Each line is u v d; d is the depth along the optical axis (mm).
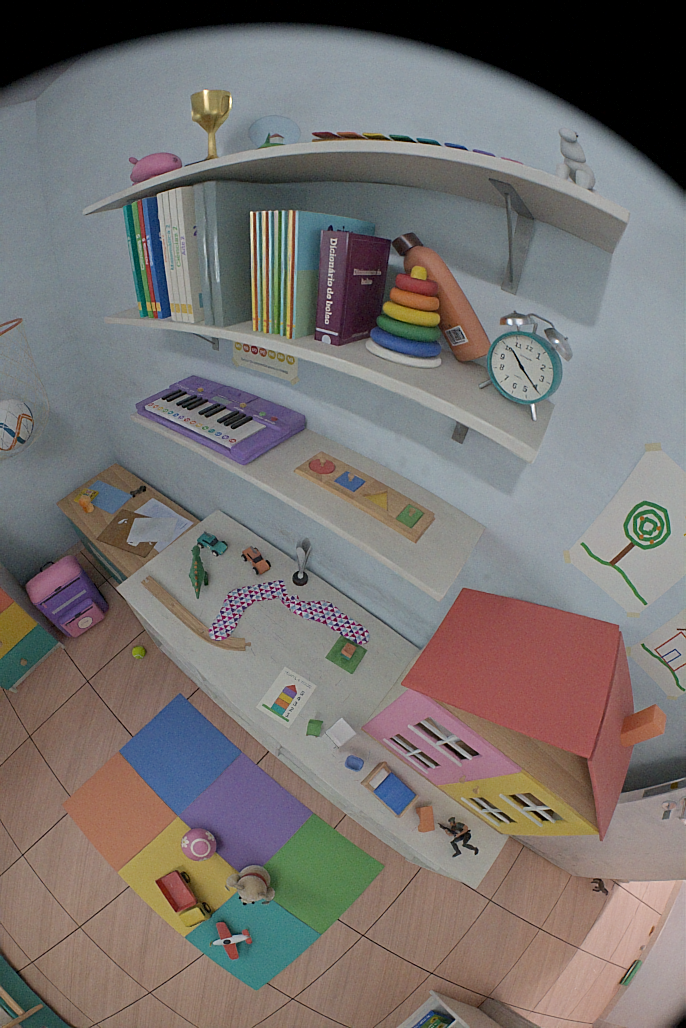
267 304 393
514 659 513
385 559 589
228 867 1174
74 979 801
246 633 1090
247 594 1152
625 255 117
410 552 594
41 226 629
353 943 984
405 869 1151
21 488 1457
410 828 784
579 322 256
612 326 219
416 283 290
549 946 794
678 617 369
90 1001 740
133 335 936
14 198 431
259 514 1223
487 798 663
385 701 854
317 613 1114
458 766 663
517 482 522
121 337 983
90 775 1356
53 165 358
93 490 1640
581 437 377
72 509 1596
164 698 1558
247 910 1075
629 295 162
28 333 982
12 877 1044
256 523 1279
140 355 998
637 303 161
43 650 1538
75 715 1498
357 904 1082
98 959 889
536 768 497
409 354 365
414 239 283
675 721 443
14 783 1296
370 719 867
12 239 593
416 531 603
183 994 835
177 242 357
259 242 314
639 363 223
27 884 1040
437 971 856
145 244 384
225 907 1080
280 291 374
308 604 1126
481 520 636
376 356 392
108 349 1088
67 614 1549
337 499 660
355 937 999
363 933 1007
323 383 670
